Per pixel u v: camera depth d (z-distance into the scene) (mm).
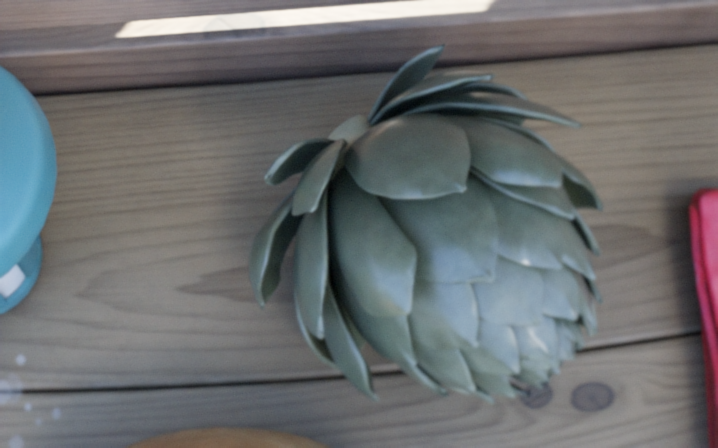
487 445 358
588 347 376
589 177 416
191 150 445
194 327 399
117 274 415
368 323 329
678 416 352
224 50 447
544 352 302
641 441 349
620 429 353
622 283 387
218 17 447
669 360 366
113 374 391
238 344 393
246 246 417
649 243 395
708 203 376
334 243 333
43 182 333
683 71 440
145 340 398
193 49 446
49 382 391
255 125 449
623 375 366
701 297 360
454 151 308
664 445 347
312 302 324
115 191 437
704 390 356
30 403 387
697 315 374
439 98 384
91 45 445
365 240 315
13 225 321
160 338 398
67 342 400
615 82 441
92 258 420
